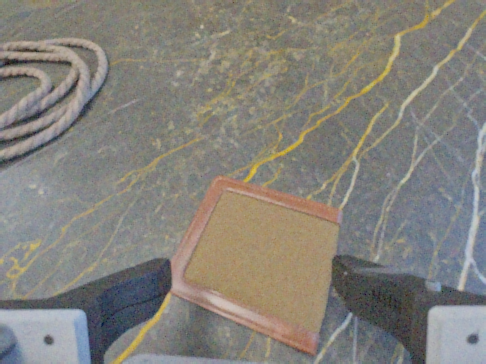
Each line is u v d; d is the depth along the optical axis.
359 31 0.338
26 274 0.203
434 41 0.310
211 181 0.233
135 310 0.110
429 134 0.236
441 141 0.230
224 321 0.170
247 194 0.204
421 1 0.363
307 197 0.214
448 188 0.205
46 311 0.065
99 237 0.214
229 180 0.213
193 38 0.372
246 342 0.163
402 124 0.245
